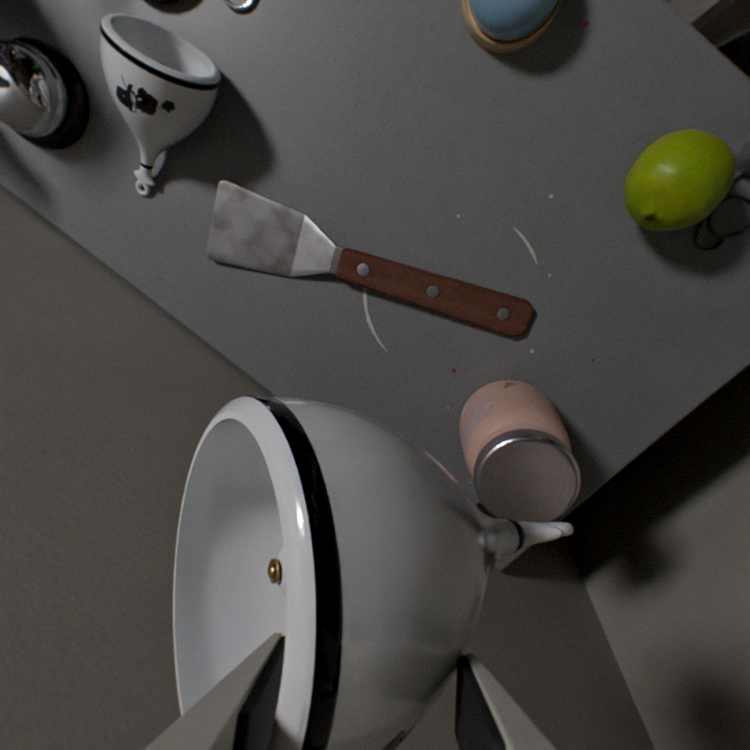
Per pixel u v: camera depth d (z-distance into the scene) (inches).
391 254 17.31
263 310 18.54
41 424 11.66
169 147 17.27
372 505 3.45
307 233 17.29
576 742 15.62
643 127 15.25
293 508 3.20
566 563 26.77
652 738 18.65
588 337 17.25
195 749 2.40
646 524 25.43
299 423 3.76
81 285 17.15
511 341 17.64
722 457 24.41
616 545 26.14
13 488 10.07
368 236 17.24
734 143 15.09
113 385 14.25
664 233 16.00
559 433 14.89
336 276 17.79
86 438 12.17
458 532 4.06
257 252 17.72
